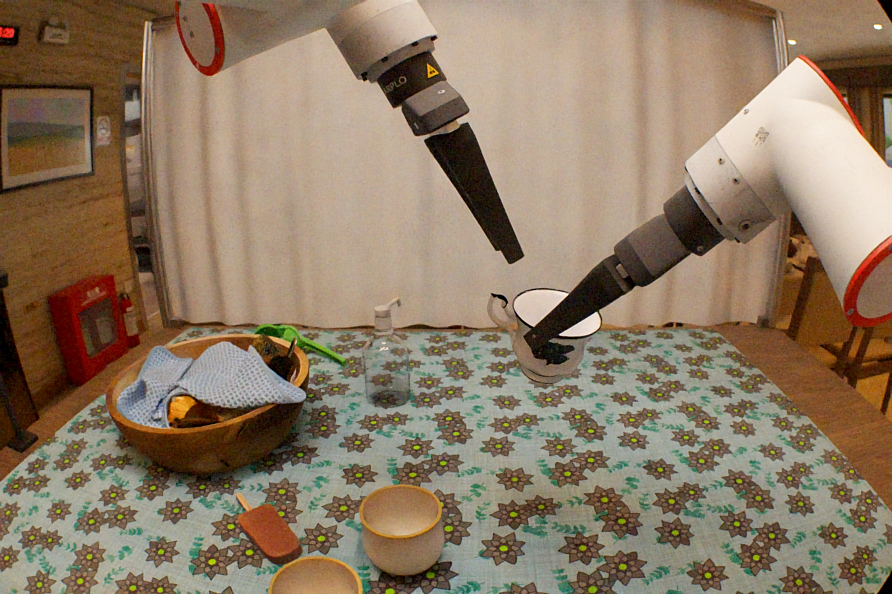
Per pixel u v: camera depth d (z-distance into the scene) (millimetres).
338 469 649
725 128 280
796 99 219
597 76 980
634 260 307
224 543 484
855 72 3289
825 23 2733
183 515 522
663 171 1032
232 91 1058
